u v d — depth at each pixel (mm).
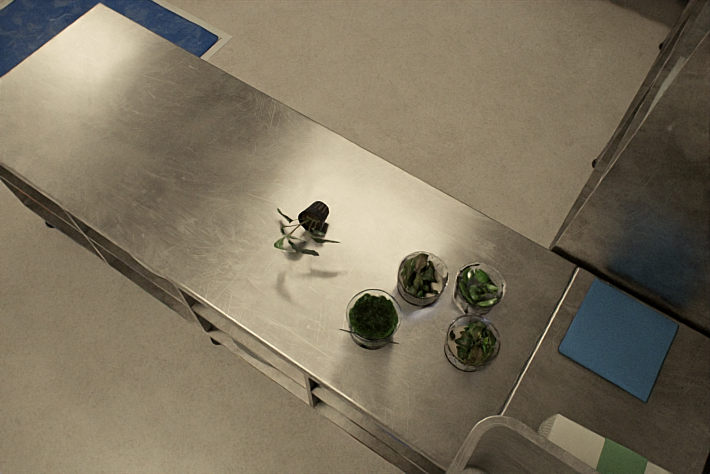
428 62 2058
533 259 1160
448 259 1155
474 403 1019
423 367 1048
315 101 1956
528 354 1065
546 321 1098
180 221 1180
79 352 1520
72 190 1209
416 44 2099
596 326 1086
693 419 1016
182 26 2106
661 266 1030
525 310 1107
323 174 1246
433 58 2068
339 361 1049
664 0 2251
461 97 1983
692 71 728
